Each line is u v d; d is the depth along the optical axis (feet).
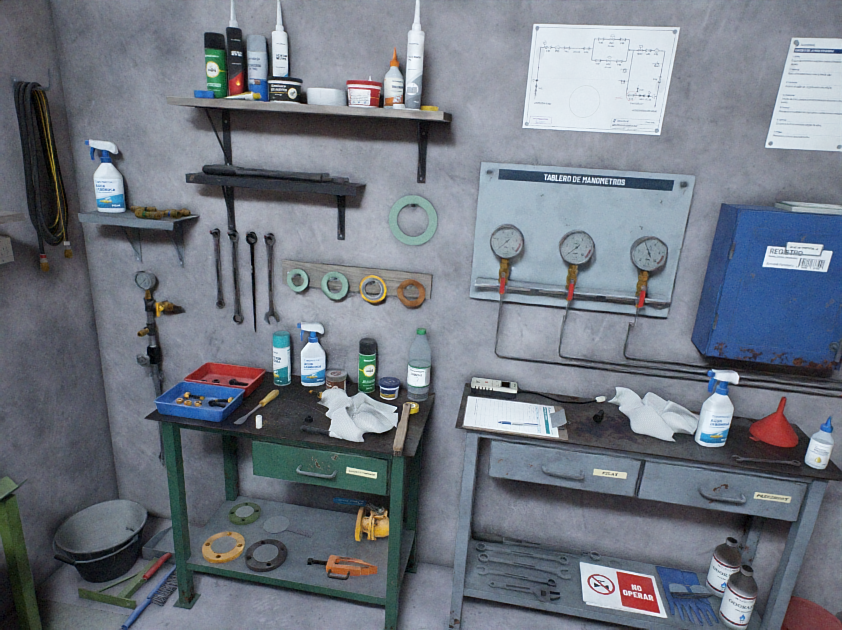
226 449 7.497
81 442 7.422
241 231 6.694
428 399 6.716
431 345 6.718
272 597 7.011
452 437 7.048
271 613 6.782
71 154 6.751
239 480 7.832
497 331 6.434
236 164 6.453
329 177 5.981
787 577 5.723
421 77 5.370
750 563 6.662
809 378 5.997
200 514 8.140
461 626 6.733
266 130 6.274
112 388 7.724
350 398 6.511
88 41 6.317
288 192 6.448
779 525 6.651
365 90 5.425
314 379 6.847
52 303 6.703
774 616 5.883
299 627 6.615
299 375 7.157
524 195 5.902
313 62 5.967
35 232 6.361
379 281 6.461
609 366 6.419
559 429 5.772
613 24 5.389
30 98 5.784
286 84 5.550
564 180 5.787
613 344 6.333
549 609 6.368
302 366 6.796
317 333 6.932
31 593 5.874
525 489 7.093
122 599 6.721
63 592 6.923
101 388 7.683
